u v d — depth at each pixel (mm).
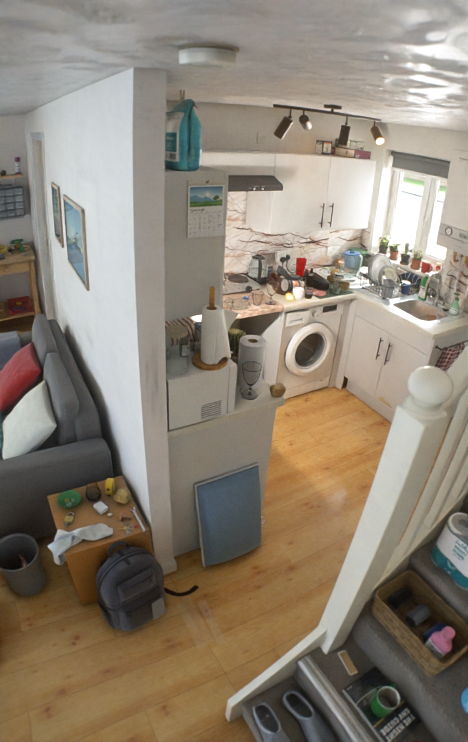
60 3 462
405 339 3097
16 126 4002
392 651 1292
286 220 3152
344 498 2717
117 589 1691
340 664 1417
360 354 3552
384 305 3234
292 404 3639
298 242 3708
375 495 1100
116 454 2343
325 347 3589
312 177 3091
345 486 2814
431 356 2931
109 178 1476
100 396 2405
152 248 1388
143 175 1267
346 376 3756
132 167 1241
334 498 2717
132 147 1212
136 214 1312
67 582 2068
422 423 926
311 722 1312
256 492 2179
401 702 1254
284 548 2364
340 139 2330
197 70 1163
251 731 1472
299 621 1950
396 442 1005
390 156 3598
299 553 2333
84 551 1786
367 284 3639
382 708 1179
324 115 3268
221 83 1517
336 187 3234
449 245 2942
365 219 3520
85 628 1846
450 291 3293
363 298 3352
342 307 3502
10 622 1813
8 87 1397
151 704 1551
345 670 1394
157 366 1596
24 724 1428
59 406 2191
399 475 1011
